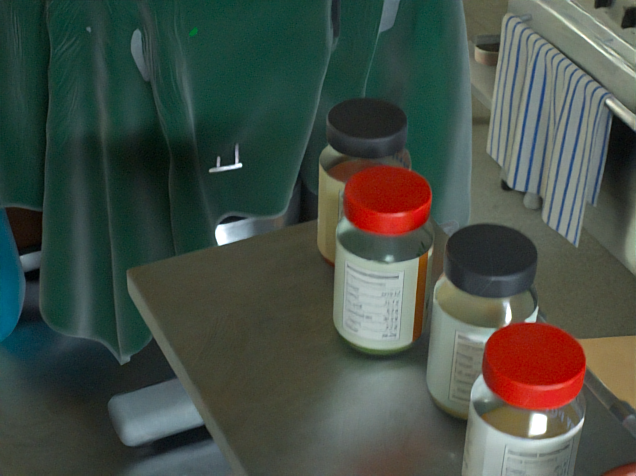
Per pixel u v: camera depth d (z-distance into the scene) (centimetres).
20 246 195.0
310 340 104.8
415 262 98.3
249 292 109.2
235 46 143.9
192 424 168.9
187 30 140.5
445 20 153.1
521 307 95.0
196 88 145.6
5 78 149.1
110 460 167.5
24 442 169.7
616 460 95.3
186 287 109.6
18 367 180.4
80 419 173.0
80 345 184.0
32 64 146.3
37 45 145.0
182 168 144.5
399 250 105.3
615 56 293.5
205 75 145.2
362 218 96.6
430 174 158.6
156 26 137.8
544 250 351.1
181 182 145.3
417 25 152.6
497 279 90.2
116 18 138.5
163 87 140.8
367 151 103.7
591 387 106.9
